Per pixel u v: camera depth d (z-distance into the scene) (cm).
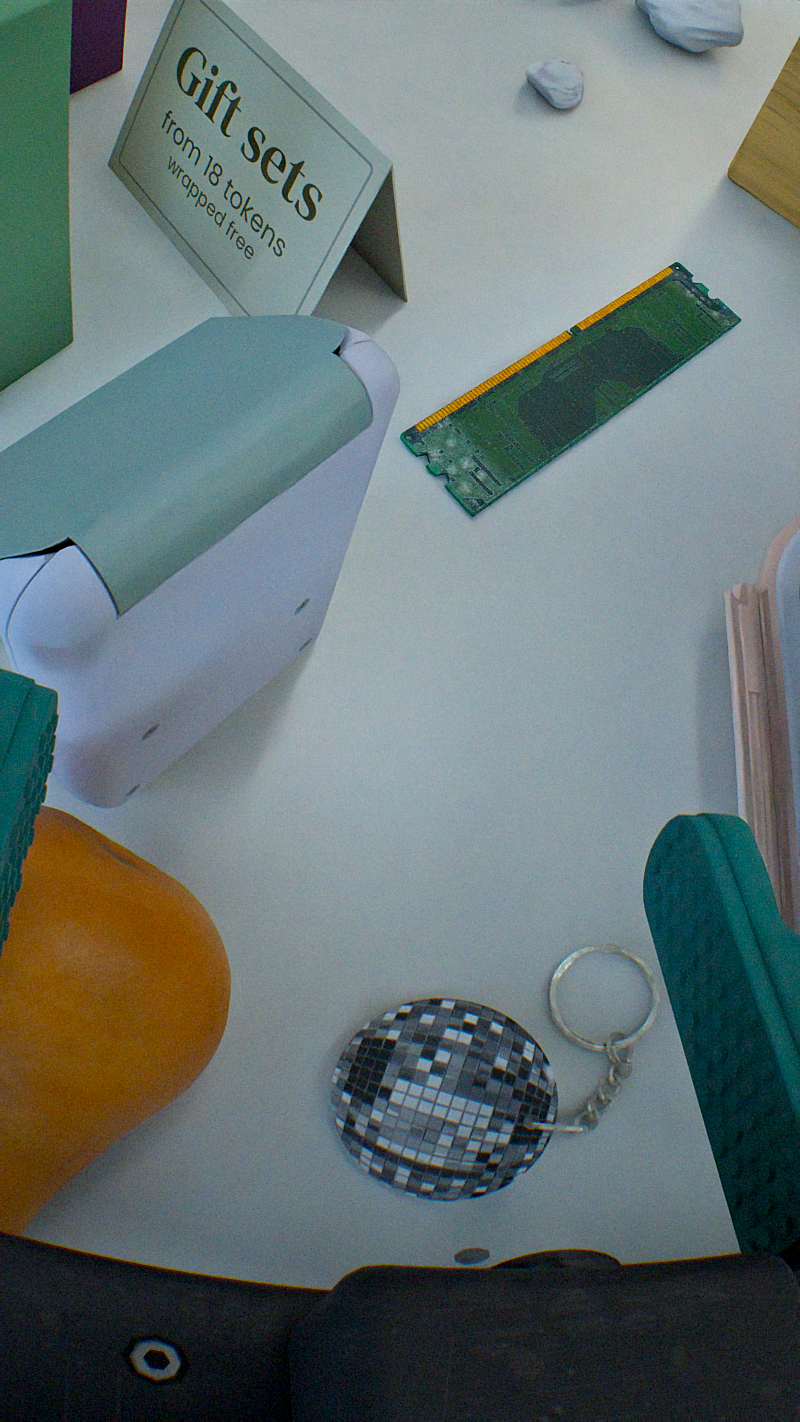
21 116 21.9
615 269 37.8
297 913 21.2
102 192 33.3
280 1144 17.4
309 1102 18.3
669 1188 18.5
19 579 13.7
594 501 31.1
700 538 31.3
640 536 30.8
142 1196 15.6
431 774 24.4
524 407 32.4
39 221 24.7
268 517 16.9
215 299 31.9
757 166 41.9
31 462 16.1
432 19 44.7
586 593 29.0
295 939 20.8
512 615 28.0
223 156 30.9
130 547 14.3
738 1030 11.3
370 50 42.1
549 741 25.8
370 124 39.1
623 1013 21.4
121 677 16.1
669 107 45.4
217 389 17.1
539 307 35.5
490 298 35.2
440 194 37.7
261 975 20.0
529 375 33.2
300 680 25.1
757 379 36.3
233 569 17.1
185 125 31.7
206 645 18.6
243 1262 15.2
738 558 31.2
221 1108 17.6
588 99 44.0
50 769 13.0
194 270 32.4
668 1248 17.4
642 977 22.2
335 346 17.7
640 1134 19.4
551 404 32.7
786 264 40.8
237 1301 5.1
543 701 26.5
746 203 42.5
